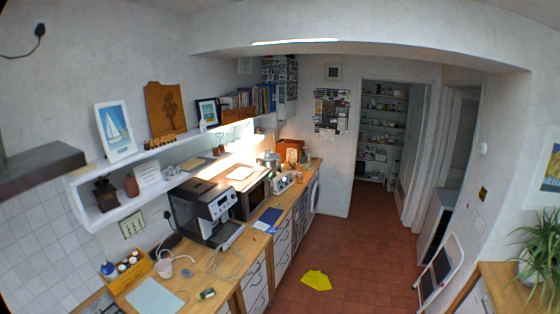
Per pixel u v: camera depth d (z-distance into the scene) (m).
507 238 0.847
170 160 1.264
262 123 2.417
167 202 1.270
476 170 1.208
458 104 1.926
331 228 2.814
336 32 0.927
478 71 1.186
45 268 0.463
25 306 0.289
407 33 0.811
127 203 0.807
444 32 0.740
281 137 3.029
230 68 1.749
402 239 2.484
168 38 1.077
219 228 1.334
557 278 0.406
